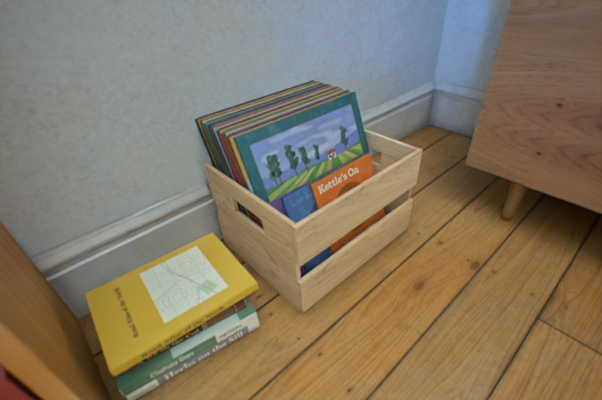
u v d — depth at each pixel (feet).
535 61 1.969
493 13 3.337
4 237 1.533
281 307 2.164
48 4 1.488
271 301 2.205
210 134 2.070
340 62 2.879
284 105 2.240
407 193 2.495
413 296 2.189
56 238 1.924
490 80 2.194
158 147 2.105
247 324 1.956
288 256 1.873
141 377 1.668
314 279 2.004
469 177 3.293
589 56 1.784
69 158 1.797
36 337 1.161
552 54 1.896
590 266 2.327
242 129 1.964
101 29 1.655
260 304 2.190
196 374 1.836
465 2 3.476
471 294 2.181
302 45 2.529
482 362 1.821
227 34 2.099
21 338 1.022
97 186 1.956
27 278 1.507
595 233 2.587
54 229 1.896
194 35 1.967
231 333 1.910
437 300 2.156
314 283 2.025
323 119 2.246
